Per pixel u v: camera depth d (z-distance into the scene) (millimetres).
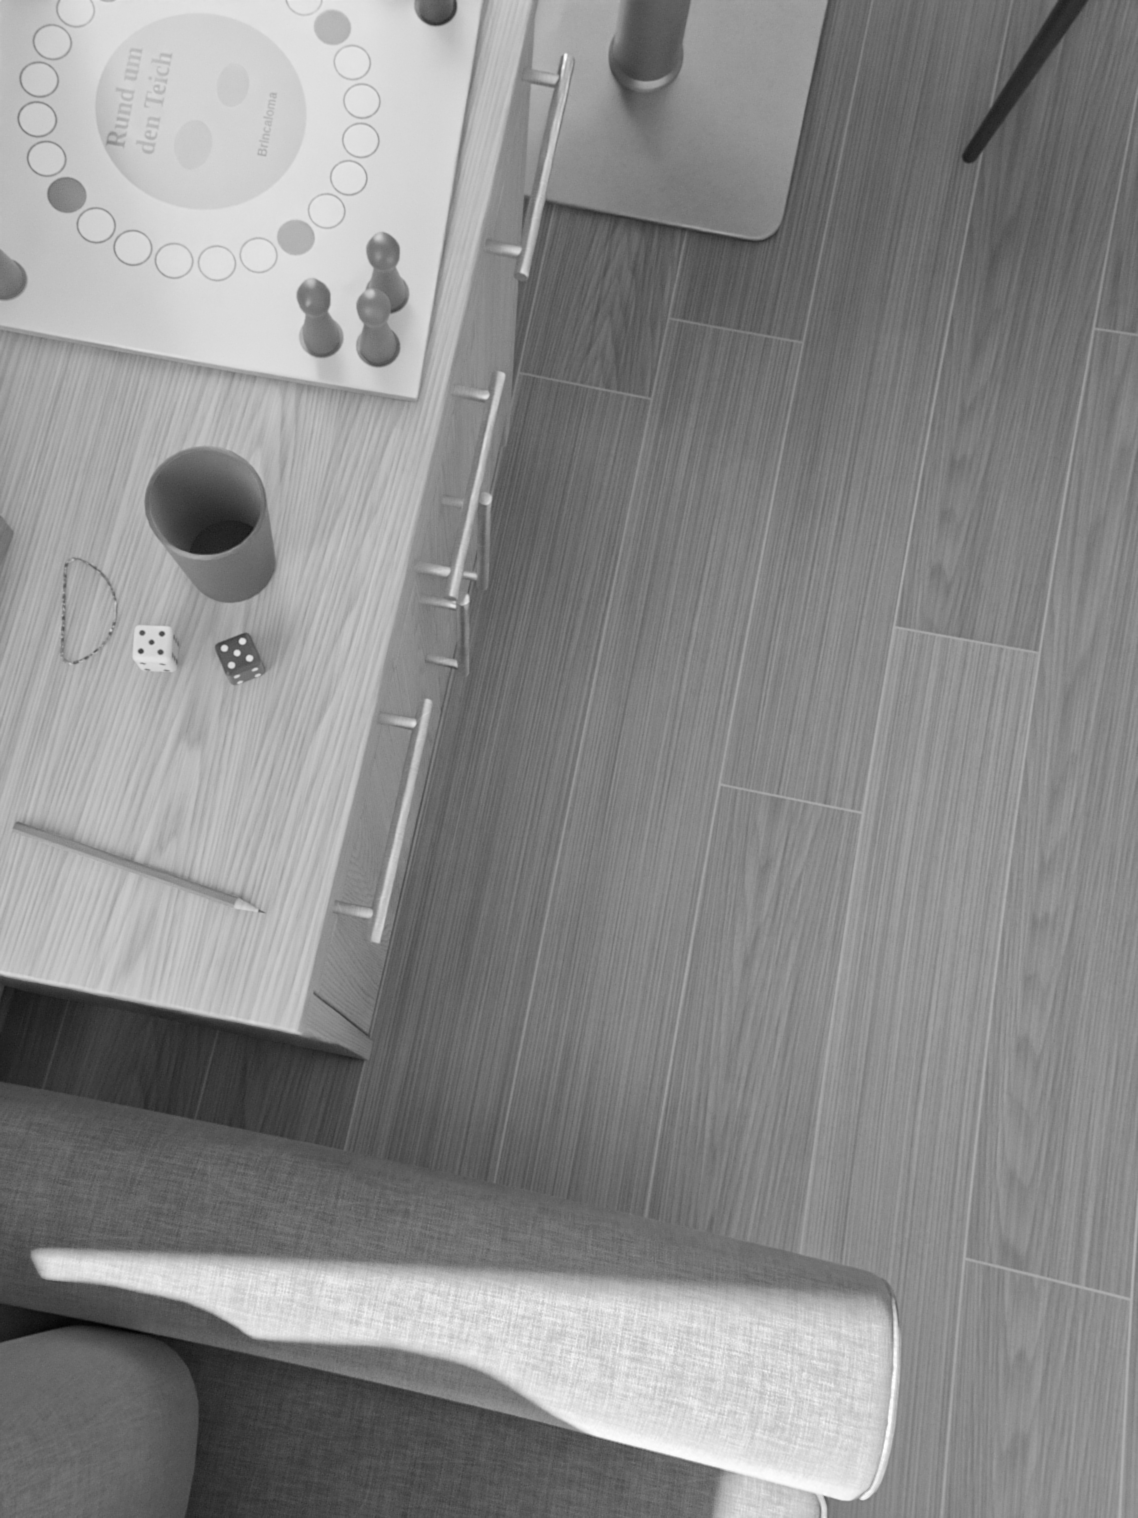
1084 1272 1665
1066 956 1743
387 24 1021
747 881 1756
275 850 901
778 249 1944
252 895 894
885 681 1816
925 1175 1684
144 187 991
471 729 1792
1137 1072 1715
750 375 1905
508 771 1781
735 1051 1710
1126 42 2012
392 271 947
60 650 925
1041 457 1885
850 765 1791
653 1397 1049
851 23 2016
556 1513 1161
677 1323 1054
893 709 1808
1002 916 1752
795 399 1898
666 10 1854
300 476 957
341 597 939
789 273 1937
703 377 1903
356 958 1291
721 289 1931
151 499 858
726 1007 1721
